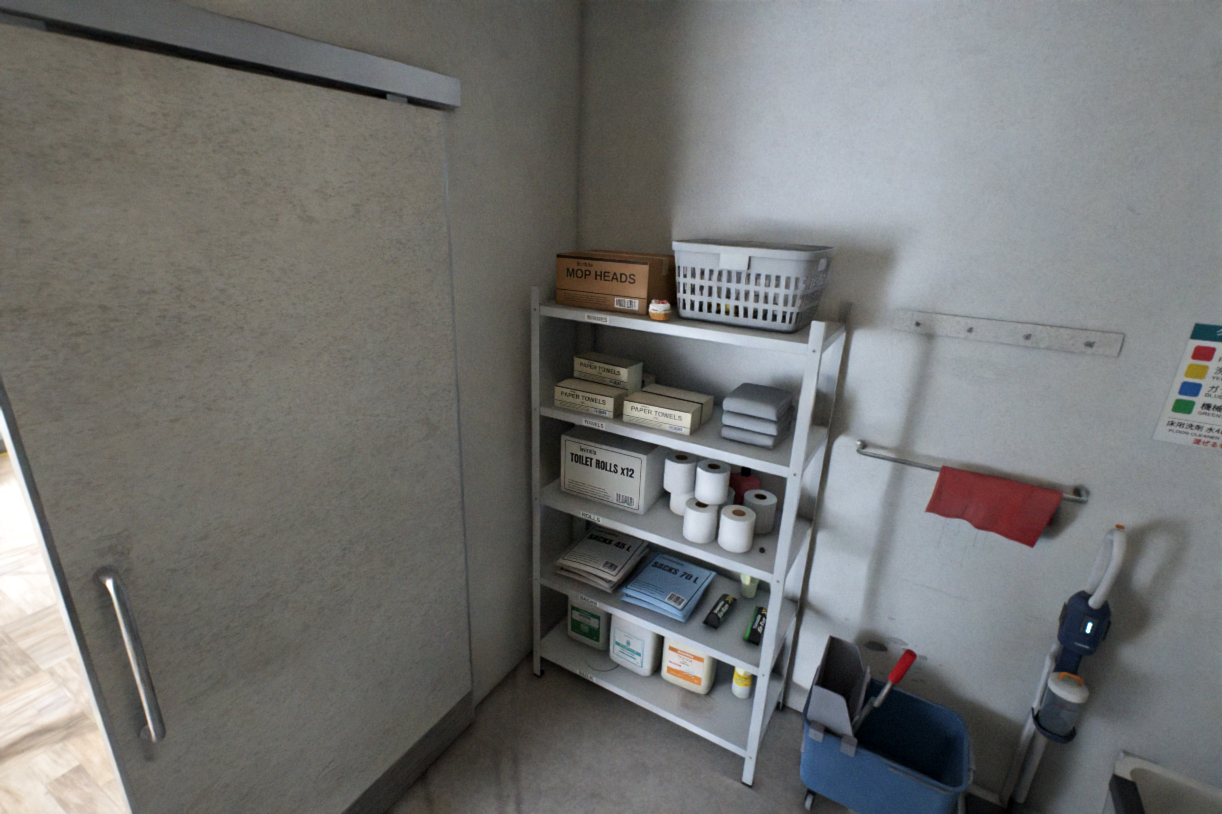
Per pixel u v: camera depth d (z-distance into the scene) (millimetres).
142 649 1057
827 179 1689
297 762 1469
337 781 1598
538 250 1977
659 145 1916
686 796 1884
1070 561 1631
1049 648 1717
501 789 1884
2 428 890
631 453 1915
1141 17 1287
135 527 1053
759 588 2166
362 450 1453
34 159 848
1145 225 1372
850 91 1603
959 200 1542
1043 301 1508
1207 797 1297
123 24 891
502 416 1985
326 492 1387
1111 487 1538
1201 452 1428
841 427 1856
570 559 2139
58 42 846
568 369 2288
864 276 1707
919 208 1593
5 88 809
